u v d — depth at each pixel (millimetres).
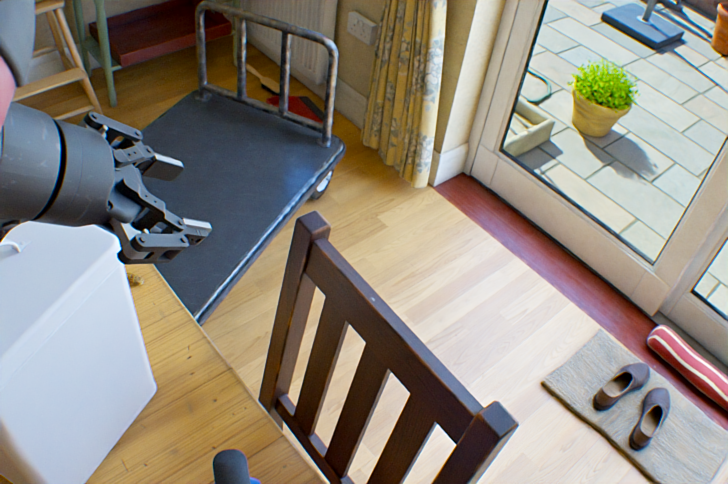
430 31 2039
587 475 1733
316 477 876
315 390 1024
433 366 772
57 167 387
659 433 1846
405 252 2278
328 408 1795
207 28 2749
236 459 682
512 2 2099
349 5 2515
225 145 2118
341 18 2589
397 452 885
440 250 2309
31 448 667
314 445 1080
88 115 485
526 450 1773
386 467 920
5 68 215
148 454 861
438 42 2066
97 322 720
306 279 948
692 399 1959
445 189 2551
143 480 832
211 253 1768
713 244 1945
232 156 2082
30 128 370
